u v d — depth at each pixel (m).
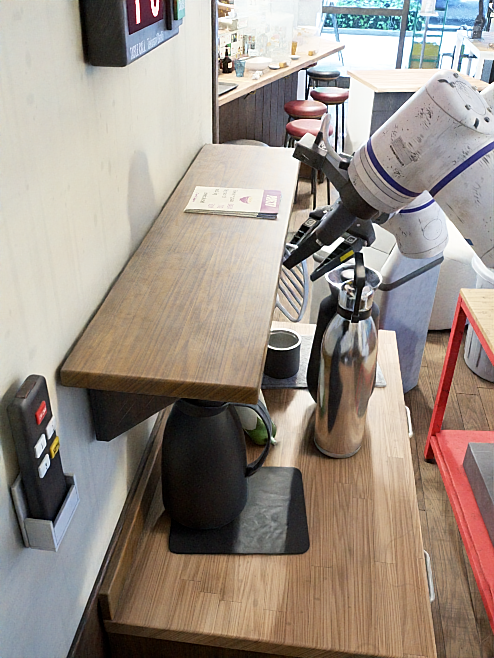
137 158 0.886
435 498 2.206
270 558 0.970
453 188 0.753
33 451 0.554
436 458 2.211
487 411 2.615
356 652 0.845
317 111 4.453
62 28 0.602
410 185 0.800
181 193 1.091
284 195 1.093
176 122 1.100
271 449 1.175
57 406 0.670
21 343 0.573
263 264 0.867
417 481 2.274
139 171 0.901
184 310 0.759
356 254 1.018
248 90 3.667
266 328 0.728
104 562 0.875
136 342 0.698
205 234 0.947
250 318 0.746
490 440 2.244
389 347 1.470
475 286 2.741
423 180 0.786
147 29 0.722
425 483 2.266
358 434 1.134
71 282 0.681
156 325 0.729
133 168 0.871
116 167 0.799
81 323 0.722
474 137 0.737
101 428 0.780
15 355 0.563
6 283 0.536
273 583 0.933
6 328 0.542
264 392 1.319
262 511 1.045
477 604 1.856
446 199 0.768
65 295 0.668
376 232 2.271
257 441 1.162
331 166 0.861
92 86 0.693
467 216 0.756
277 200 1.060
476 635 1.772
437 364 2.895
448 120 0.729
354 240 1.044
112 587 0.859
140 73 0.865
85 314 0.732
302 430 1.221
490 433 2.275
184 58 1.118
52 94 0.594
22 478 0.572
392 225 1.226
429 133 0.746
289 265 0.980
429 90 0.741
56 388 0.664
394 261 2.201
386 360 1.426
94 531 0.830
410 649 0.849
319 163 0.857
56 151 0.614
